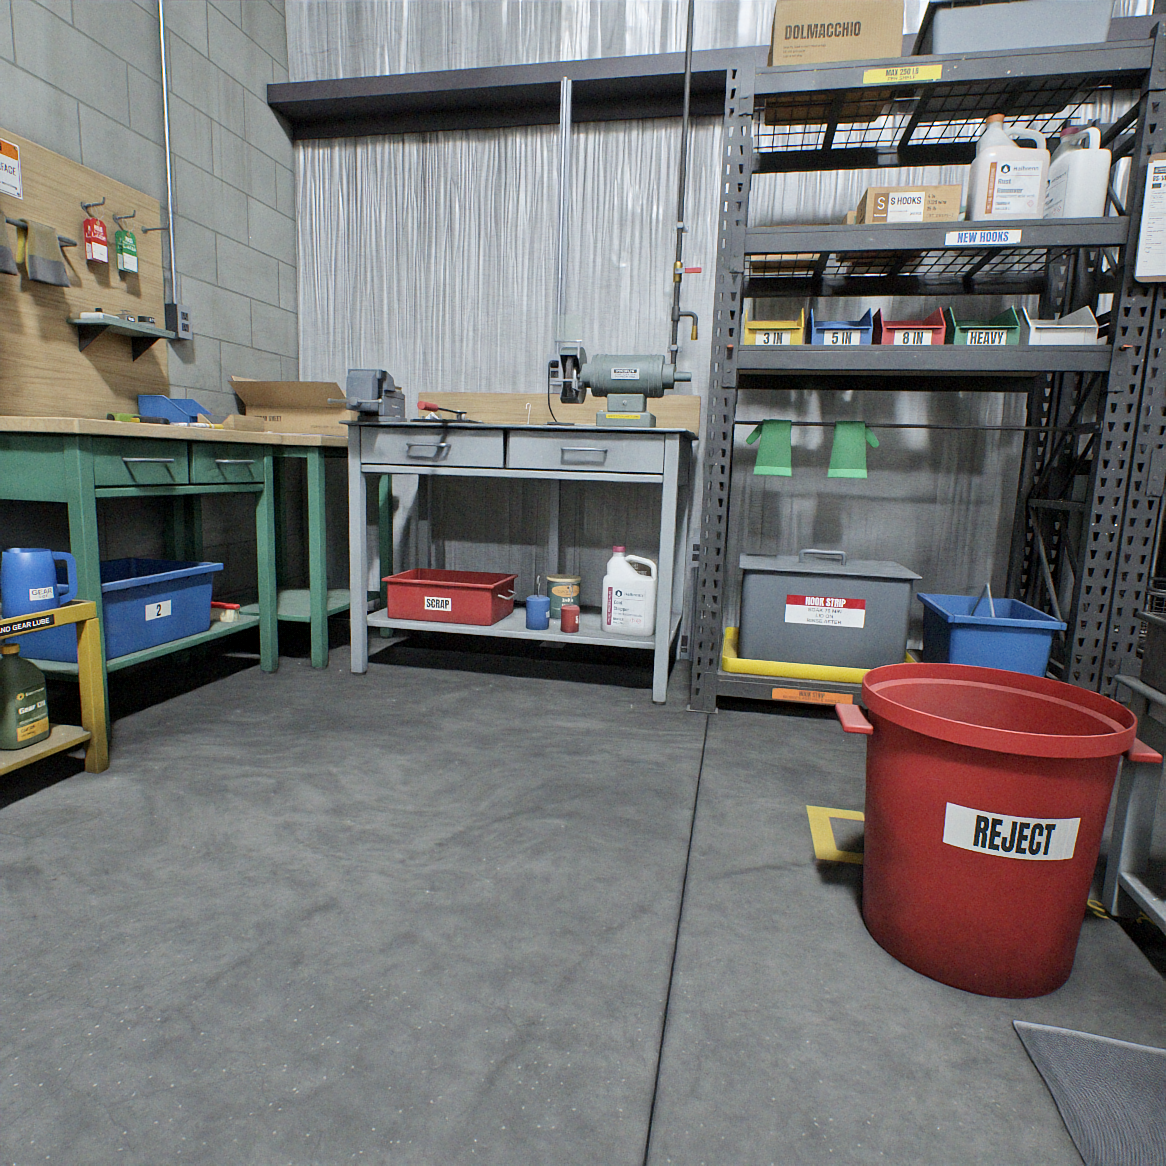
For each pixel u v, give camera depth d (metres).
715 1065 0.996
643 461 2.395
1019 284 2.581
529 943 1.237
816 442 3.090
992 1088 0.974
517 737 2.161
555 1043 1.025
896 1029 1.072
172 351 2.747
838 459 2.374
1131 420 2.071
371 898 1.348
